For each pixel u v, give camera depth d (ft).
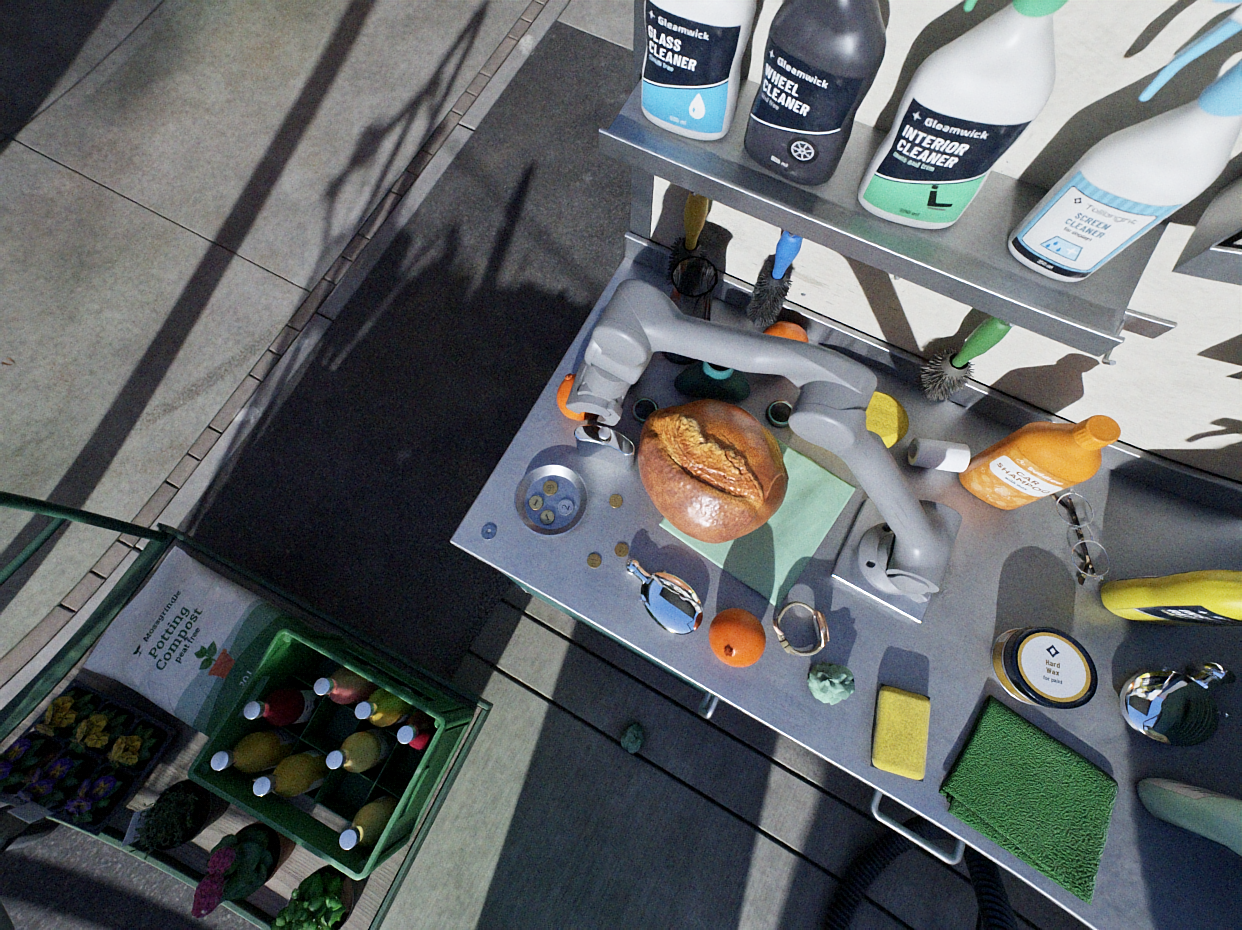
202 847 4.834
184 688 4.818
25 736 4.933
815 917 5.263
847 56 1.862
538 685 5.858
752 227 3.185
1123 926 2.824
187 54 8.290
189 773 4.165
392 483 6.496
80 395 6.873
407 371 6.885
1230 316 2.462
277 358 6.979
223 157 7.812
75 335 7.096
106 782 4.722
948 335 3.165
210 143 7.879
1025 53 1.700
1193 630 3.147
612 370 2.502
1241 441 2.943
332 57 8.264
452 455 6.572
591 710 5.780
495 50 8.256
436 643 5.996
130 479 6.568
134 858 5.563
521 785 5.609
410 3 8.516
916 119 1.910
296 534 6.359
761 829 5.480
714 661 3.142
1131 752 2.993
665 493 3.075
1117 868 2.873
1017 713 3.011
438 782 4.833
